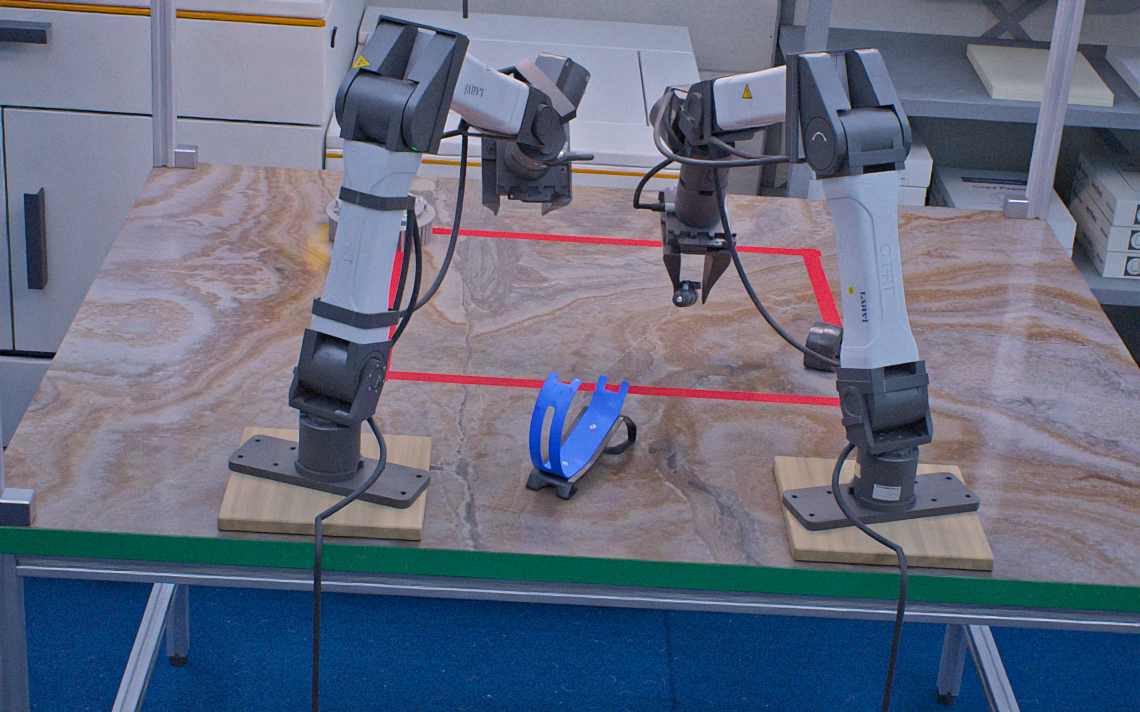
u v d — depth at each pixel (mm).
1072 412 2401
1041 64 3832
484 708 3239
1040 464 2272
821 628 3526
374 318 2033
